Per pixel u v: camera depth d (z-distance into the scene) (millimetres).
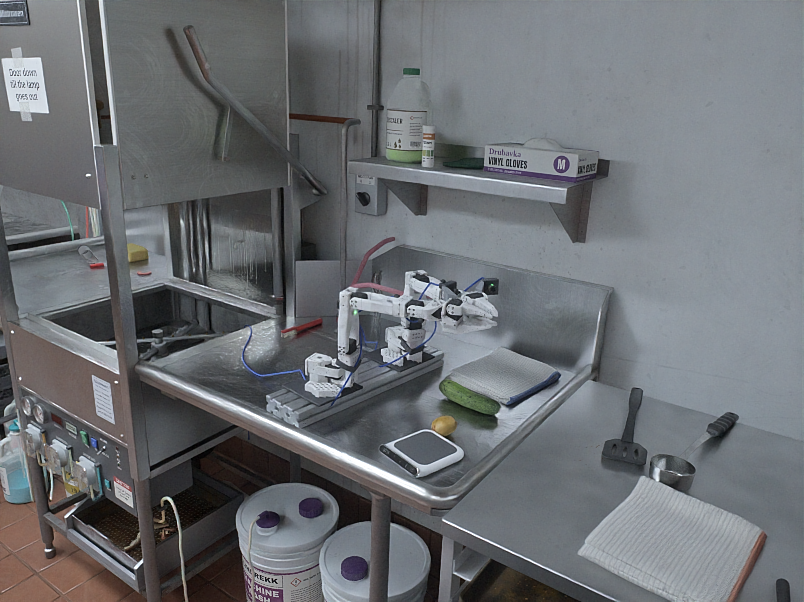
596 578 935
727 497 1134
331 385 1511
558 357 1798
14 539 2358
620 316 1712
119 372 1658
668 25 1481
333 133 2119
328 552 1818
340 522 2515
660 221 1595
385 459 1342
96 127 1478
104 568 2239
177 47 1565
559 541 1008
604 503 1104
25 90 1600
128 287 1589
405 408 1553
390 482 1219
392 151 1747
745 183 1469
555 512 1076
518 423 1505
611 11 1544
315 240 2281
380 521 1330
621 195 1634
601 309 1652
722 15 1416
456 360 1831
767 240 1471
